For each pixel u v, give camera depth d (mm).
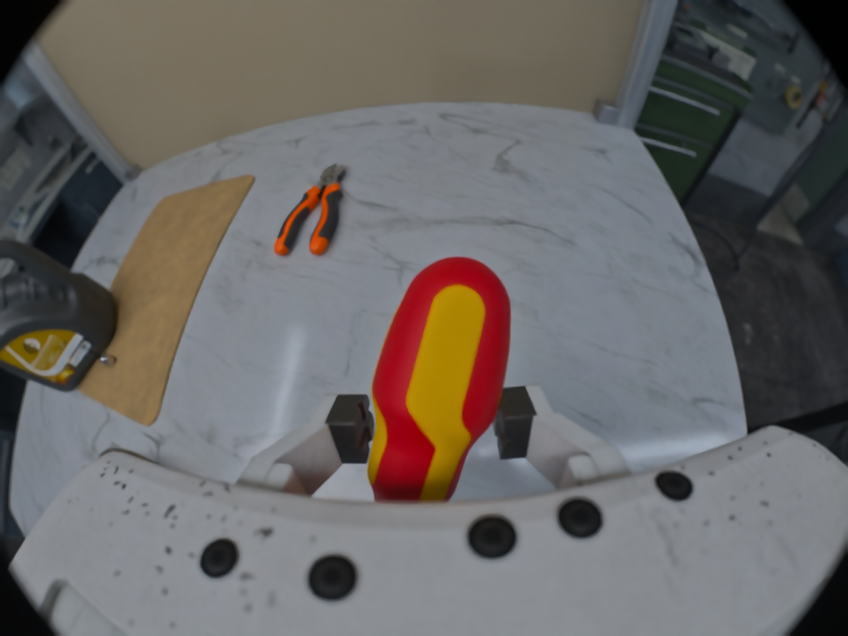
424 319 71
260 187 420
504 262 309
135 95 379
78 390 292
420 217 347
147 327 323
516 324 278
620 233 313
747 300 1038
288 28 336
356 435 81
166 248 389
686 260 289
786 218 1255
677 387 230
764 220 1257
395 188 375
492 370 71
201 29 296
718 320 251
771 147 723
